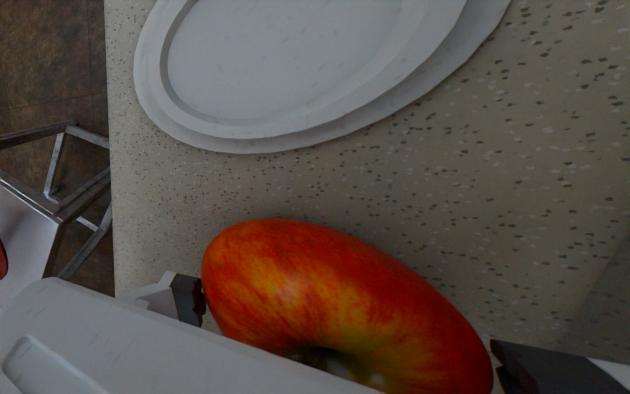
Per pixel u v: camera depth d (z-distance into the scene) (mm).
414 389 60
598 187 62
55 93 1176
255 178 109
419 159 79
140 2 121
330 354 73
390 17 72
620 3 55
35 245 453
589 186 63
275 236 83
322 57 83
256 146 101
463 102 71
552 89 63
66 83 1117
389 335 60
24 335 84
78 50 1030
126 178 153
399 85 73
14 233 493
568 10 59
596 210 63
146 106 127
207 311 141
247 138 99
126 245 167
